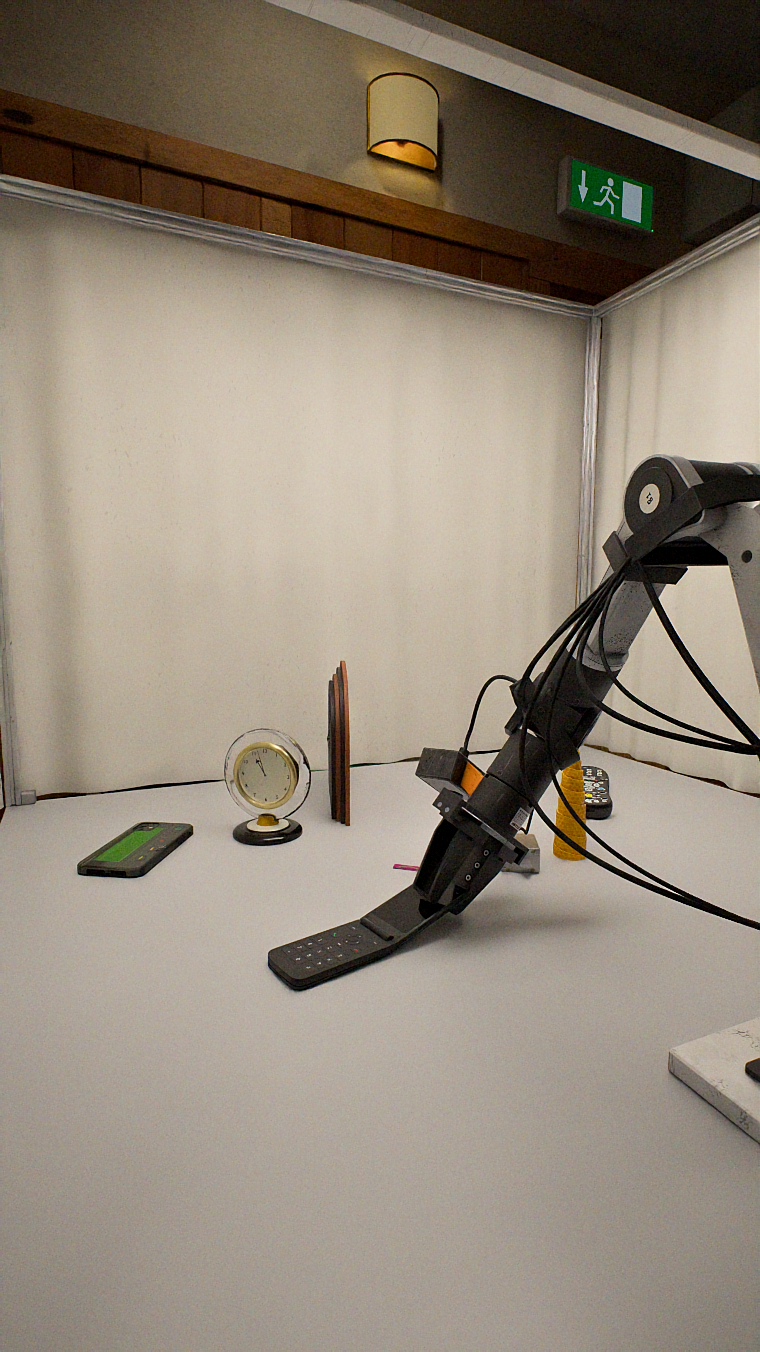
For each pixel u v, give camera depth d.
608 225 1.976
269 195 1.603
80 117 1.422
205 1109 0.419
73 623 1.052
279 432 1.152
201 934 0.635
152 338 1.055
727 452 1.118
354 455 1.212
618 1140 0.397
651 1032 0.495
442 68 1.749
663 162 2.075
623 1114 0.416
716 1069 0.433
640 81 2.007
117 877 0.761
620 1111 0.419
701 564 0.523
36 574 1.038
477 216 1.835
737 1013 0.518
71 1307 0.302
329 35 1.622
